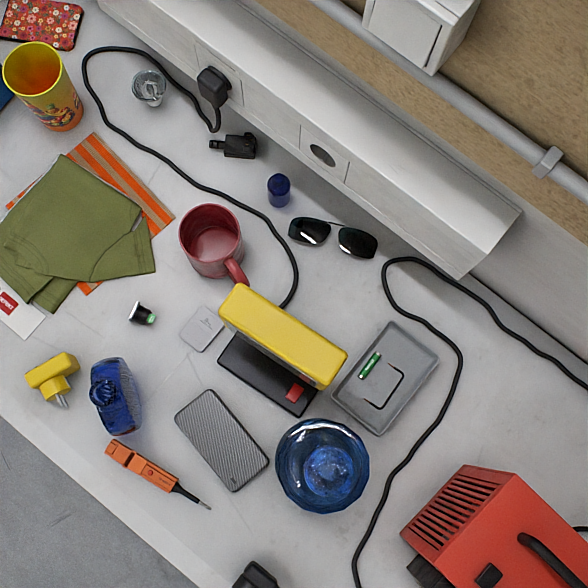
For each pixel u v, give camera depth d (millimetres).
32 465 1756
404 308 974
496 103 578
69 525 1731
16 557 1715
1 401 944
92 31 1044
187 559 911
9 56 901
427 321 966
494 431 945
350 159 764
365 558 914
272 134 867
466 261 783
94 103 1024
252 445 922
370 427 925
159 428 941
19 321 963
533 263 824
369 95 756
